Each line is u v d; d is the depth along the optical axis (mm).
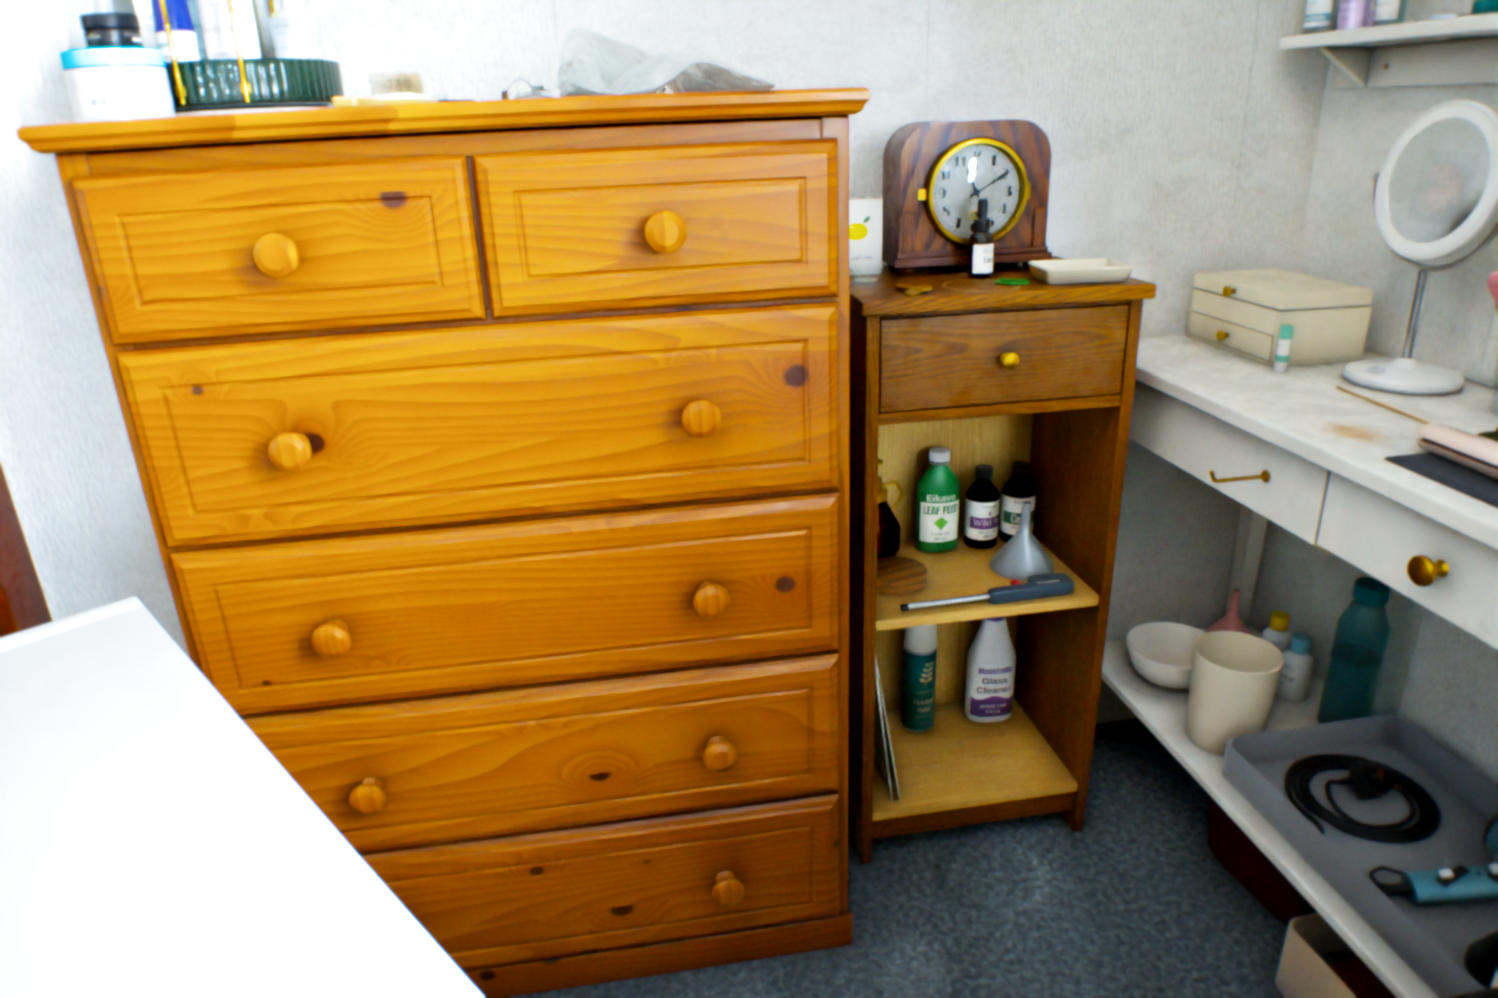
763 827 1270
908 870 1519
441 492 1041
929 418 1280
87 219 893
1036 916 1419
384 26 1270
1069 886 1472
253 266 929
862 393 1267
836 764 1257
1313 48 1411
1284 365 1343
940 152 1306
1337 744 1401
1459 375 1245
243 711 1097
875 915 1434
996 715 1706
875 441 1277
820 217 1000
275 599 1052
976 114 1435
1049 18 1402
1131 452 1682
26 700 651
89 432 1167
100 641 727
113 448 1178
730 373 1044
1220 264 1583
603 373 1022
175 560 1023
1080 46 1423
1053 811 1566
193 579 1029
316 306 952
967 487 1624
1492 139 1108
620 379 1027
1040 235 1358
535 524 1076
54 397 1146
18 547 1181
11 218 1070
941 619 1394
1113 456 1348
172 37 1021
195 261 919
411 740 1141
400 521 1047
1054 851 1544
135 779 566
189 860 500
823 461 1098
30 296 1102
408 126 905
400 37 1278
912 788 1553
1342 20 1340
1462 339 1299
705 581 1128
